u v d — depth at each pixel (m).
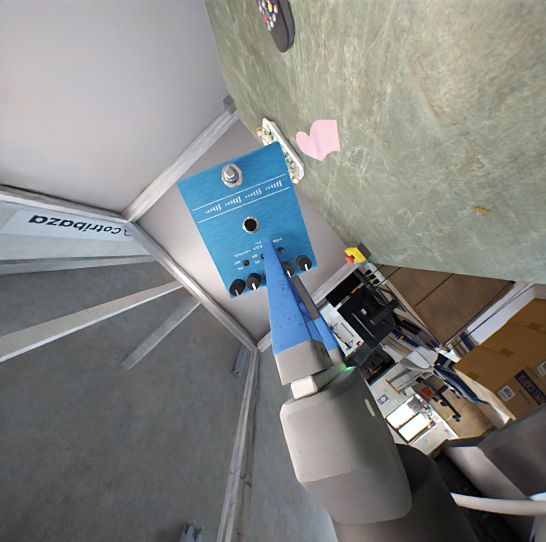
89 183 0.515
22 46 0.277
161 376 1.230
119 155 0.516
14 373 0.744
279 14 0.259
